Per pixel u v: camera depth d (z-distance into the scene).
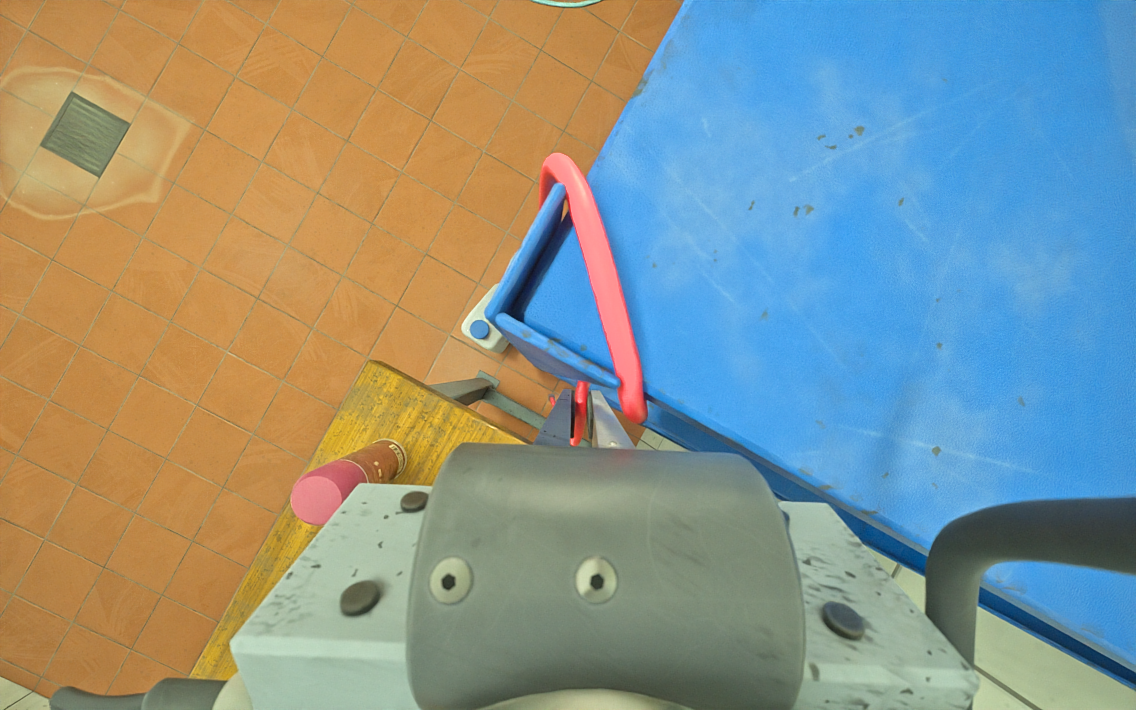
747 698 0.058
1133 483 0.112
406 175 1.357
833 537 0.086
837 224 0.105
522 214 1.385
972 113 0.107
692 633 0.057
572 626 0.057
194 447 1.325
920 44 0.106
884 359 0.106
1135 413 0.112
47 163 1.283
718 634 0.057
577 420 0.209
